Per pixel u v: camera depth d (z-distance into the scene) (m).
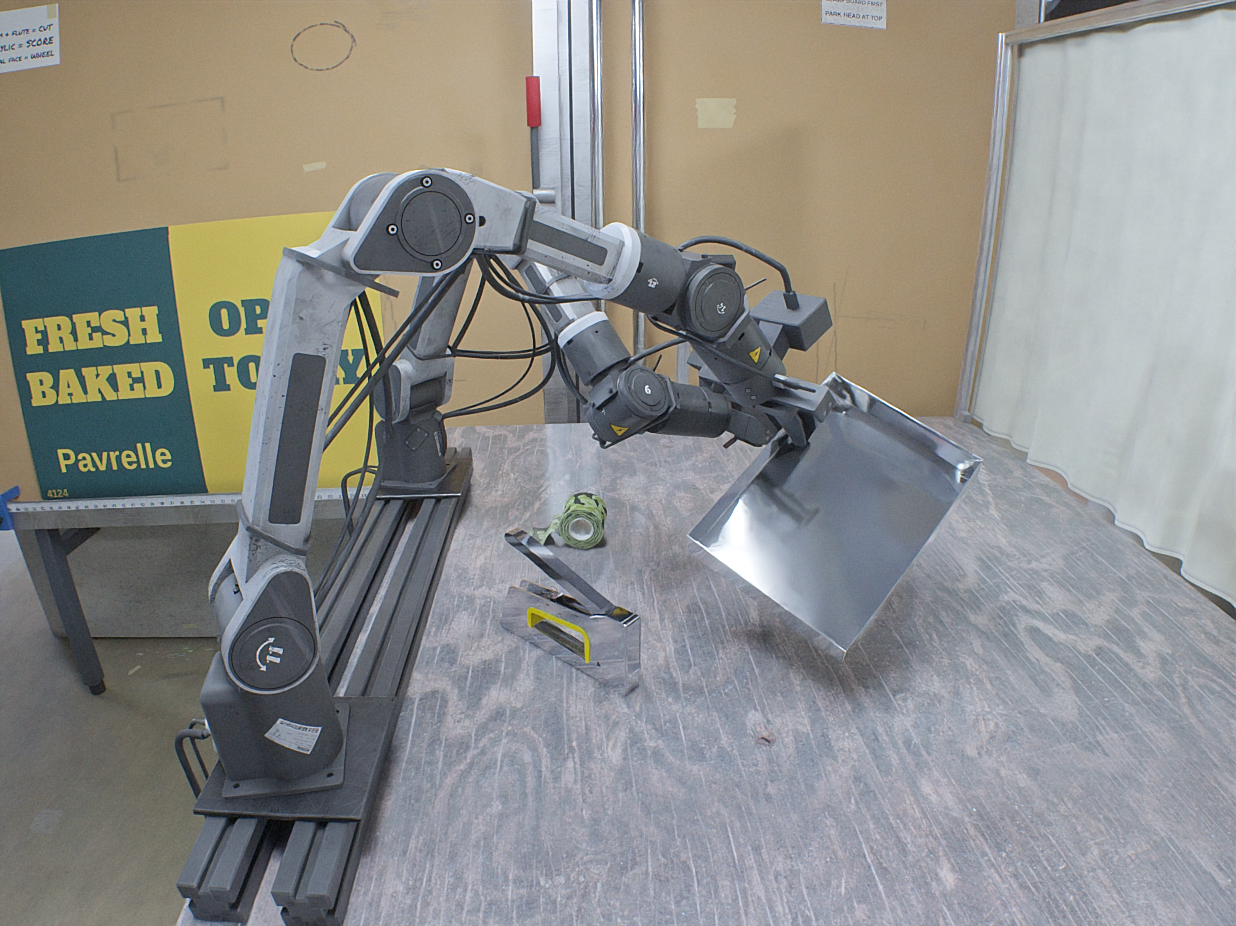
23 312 1.379
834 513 0.700
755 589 0.642
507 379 1.558
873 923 0.429
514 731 0.605
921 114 1.444
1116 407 0.949
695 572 0.847
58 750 1.502
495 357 0.914
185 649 1.910
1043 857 0.463
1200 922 0.393
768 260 0.634
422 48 1.314
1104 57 0.880
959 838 0.487
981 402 1.330
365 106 1.340
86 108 1.264
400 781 0.549
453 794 0.539
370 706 0.565
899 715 0.615
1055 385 1.082
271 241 1.403
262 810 0.459
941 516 0.678
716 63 1.378
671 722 0.616
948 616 0.753
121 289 1.394
